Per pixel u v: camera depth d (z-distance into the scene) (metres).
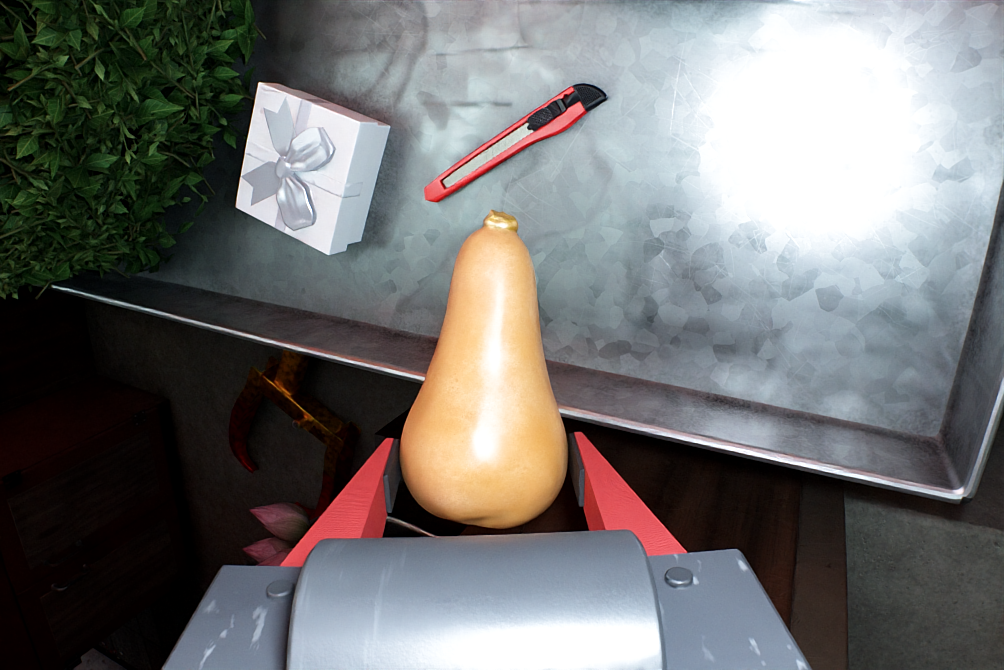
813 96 0.328
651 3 0.347
